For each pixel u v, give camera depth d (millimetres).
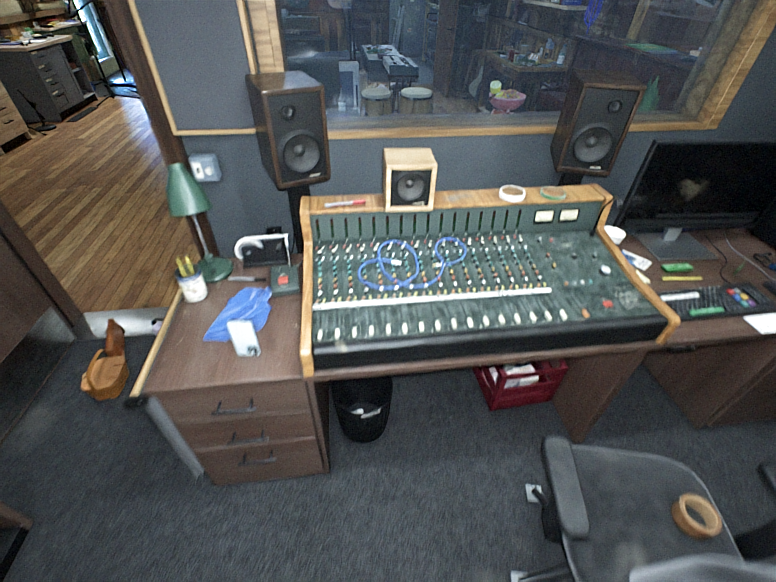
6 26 5029
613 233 1562
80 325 2251
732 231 1759
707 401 1748
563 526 881
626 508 1091
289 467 1507
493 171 1835
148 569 1360
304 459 1479
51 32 5485
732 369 1623
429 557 1403
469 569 1377
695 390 1806
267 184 1735
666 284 1450
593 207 1429
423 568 1377
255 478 1531
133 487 1572
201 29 1292
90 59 6335
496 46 6176
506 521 1499
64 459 1655
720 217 1556
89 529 1453
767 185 1469
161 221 3194
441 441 1748
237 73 1389
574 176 1663
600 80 1380
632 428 1814
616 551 1010
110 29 7323
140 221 3192
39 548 1403
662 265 1521
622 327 1141
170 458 1667
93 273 2646
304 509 1519
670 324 1161
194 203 1135
